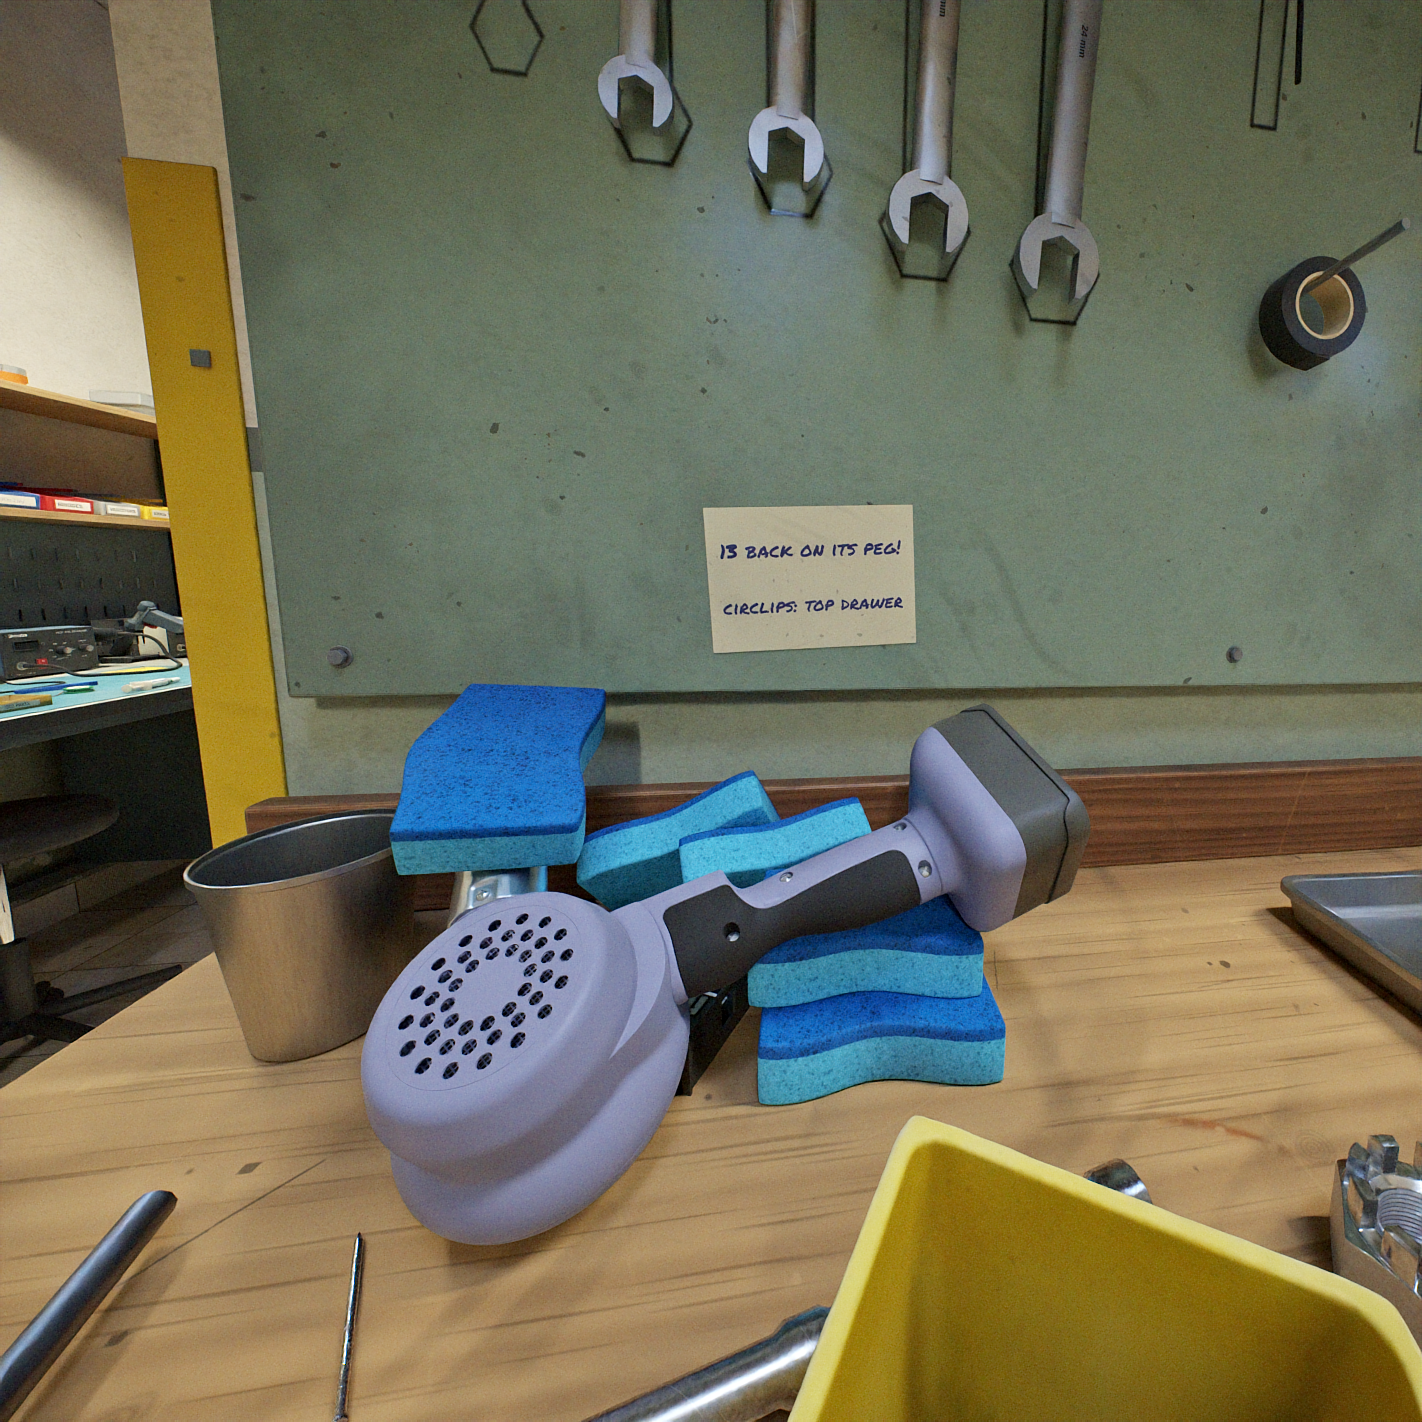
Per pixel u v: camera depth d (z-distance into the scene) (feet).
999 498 1.201
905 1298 0.365
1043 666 1.264
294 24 0.924
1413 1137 0.685
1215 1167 0.645
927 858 0.739
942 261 1.124
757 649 1.160
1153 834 1.323
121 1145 0.647
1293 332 1.148
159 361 1.000
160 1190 0.557
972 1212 0.378
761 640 1.159
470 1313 0.507
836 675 1.195
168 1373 0.465
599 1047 0.528
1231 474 1.276
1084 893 1.205
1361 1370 0.296
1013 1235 0.368
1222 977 0.957
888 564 1.180
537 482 1.062
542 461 1.059
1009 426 1.185
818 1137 0.671
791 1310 0.513
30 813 3.949
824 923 0.695
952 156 1.103
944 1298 0.385
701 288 1.064
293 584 1.022
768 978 0.747
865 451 1.147
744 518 1.125
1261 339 1.247
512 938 0.572
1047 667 1.266
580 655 1.112
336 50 0.937
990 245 1.134
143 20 0.945
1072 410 1.202
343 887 0.749
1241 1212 0.600
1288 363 1.209
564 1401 0.454
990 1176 0.373
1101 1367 0.348
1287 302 1.143
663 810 1.142
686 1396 0.422
